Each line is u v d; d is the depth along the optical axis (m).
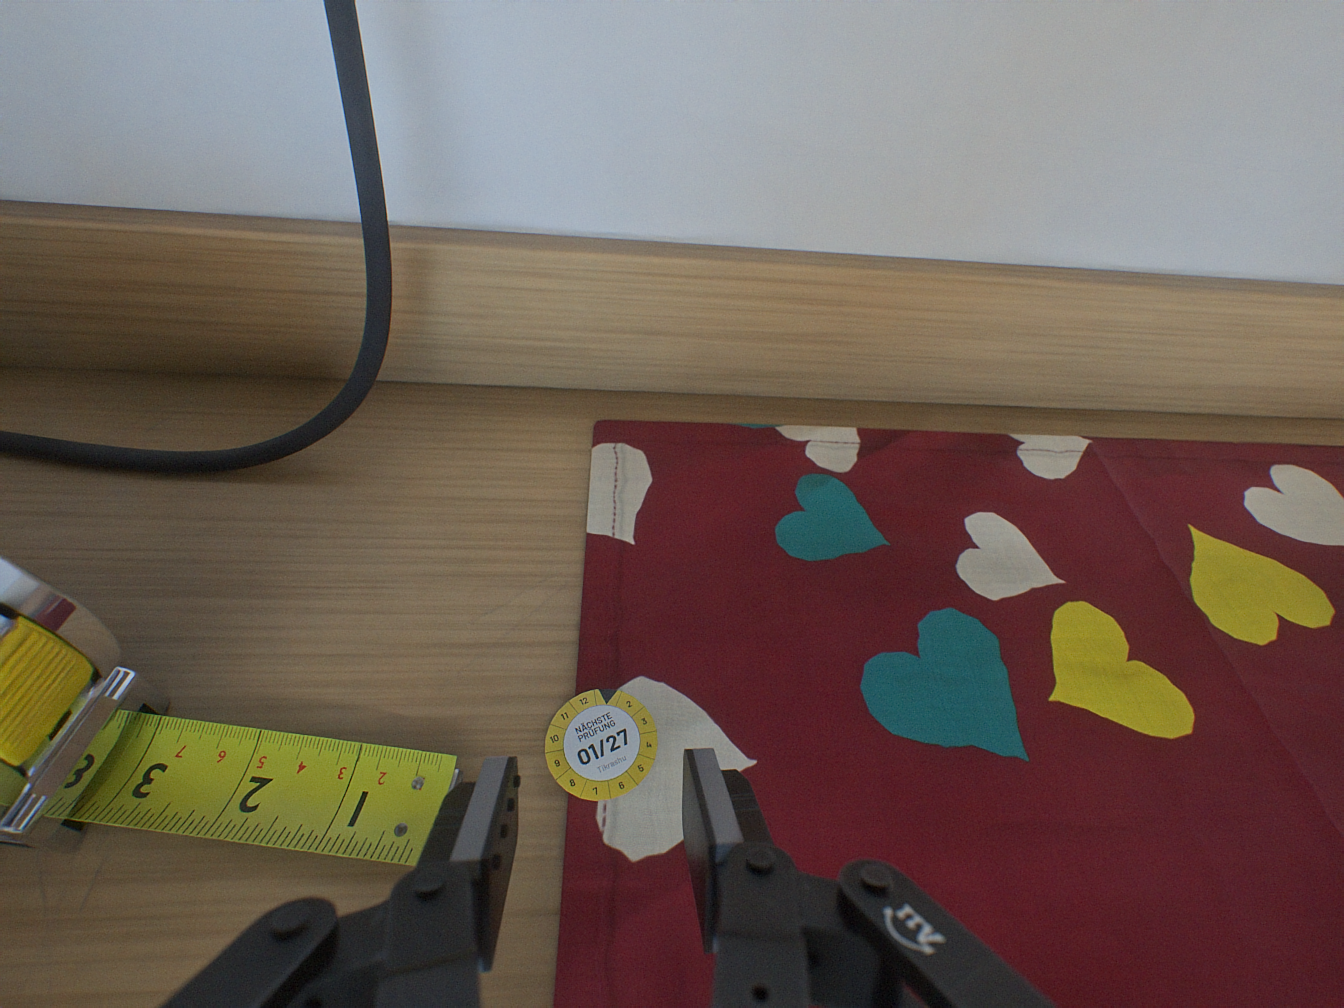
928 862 0.162
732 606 0.206
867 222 0.238
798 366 0.264
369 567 0.204
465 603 0.199
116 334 0.237
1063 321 0.254
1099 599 0.221
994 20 0.193
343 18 0.156
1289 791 0.183
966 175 0.227
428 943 0.093
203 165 0.212
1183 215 0.242
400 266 0.223
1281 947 0.157
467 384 0.264
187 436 0.232
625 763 0.170
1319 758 0.190
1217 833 0.174
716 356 0.258
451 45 0.191
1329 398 0.292
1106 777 0.181
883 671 0.196
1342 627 0.223
